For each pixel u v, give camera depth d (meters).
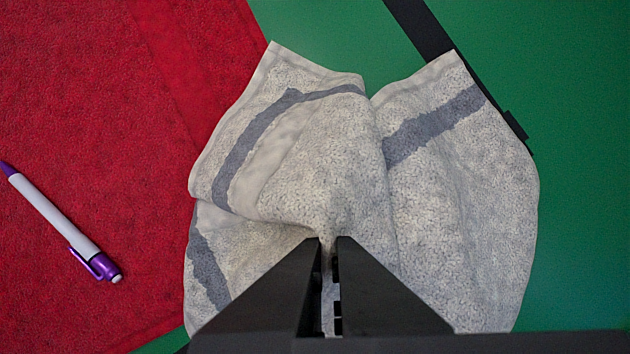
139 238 0.250
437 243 0.179
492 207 0.228
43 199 0.244
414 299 0.066
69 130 0.254
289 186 0.157
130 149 0.253
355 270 0.089
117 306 0.247
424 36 0.260
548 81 0.258
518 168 0.233
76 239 0.239
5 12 0.258
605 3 0.261
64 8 0.258
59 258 0.249
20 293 0.248
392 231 0.169
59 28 0.258
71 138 0.253
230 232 0.229
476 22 0.261
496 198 0.231
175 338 0.250
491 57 0.259
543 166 0.255
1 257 0.249
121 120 0.254
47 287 0.248
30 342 0.246
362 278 0.081
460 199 0.207
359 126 0.174
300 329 0.060
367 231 0.158
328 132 0.178
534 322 0.250
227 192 0.183
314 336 0.090
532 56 0.259
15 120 0.254
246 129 0.213
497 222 0.229
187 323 0.241
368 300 0.066
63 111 0.254
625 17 0.261
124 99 0.255
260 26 0.261
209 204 0.224
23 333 0.247
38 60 0.256
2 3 0.259
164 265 0.249
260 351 0.052
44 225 0.250
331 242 0.136
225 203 0.184
